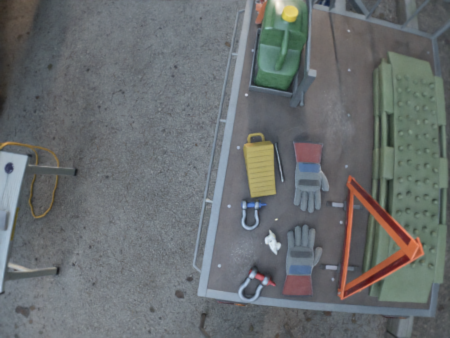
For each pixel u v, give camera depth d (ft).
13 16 5.742
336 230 2.933
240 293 2.756
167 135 5.207
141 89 5.367
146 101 5.323
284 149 3.081
